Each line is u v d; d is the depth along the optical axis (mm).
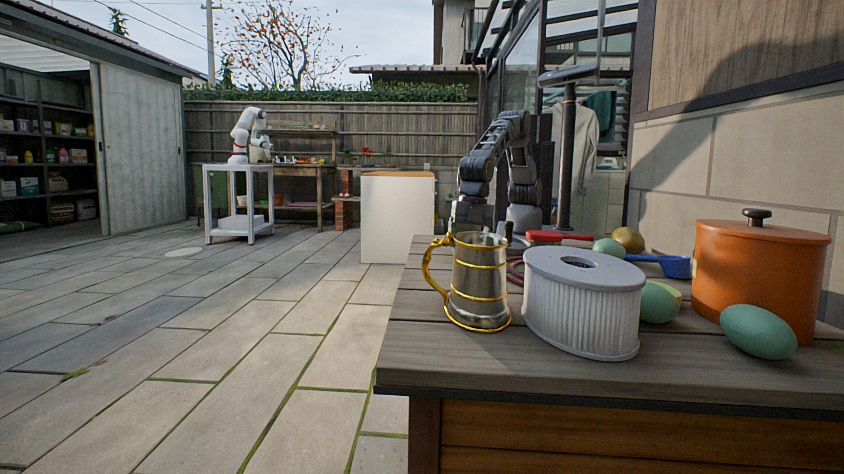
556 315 330
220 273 1969
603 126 2043
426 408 314
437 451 318
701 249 409
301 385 994
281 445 783
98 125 2757
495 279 363
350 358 1137
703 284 404
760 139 527
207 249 2499
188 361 1102
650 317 368
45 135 3114
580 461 318
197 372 1045
